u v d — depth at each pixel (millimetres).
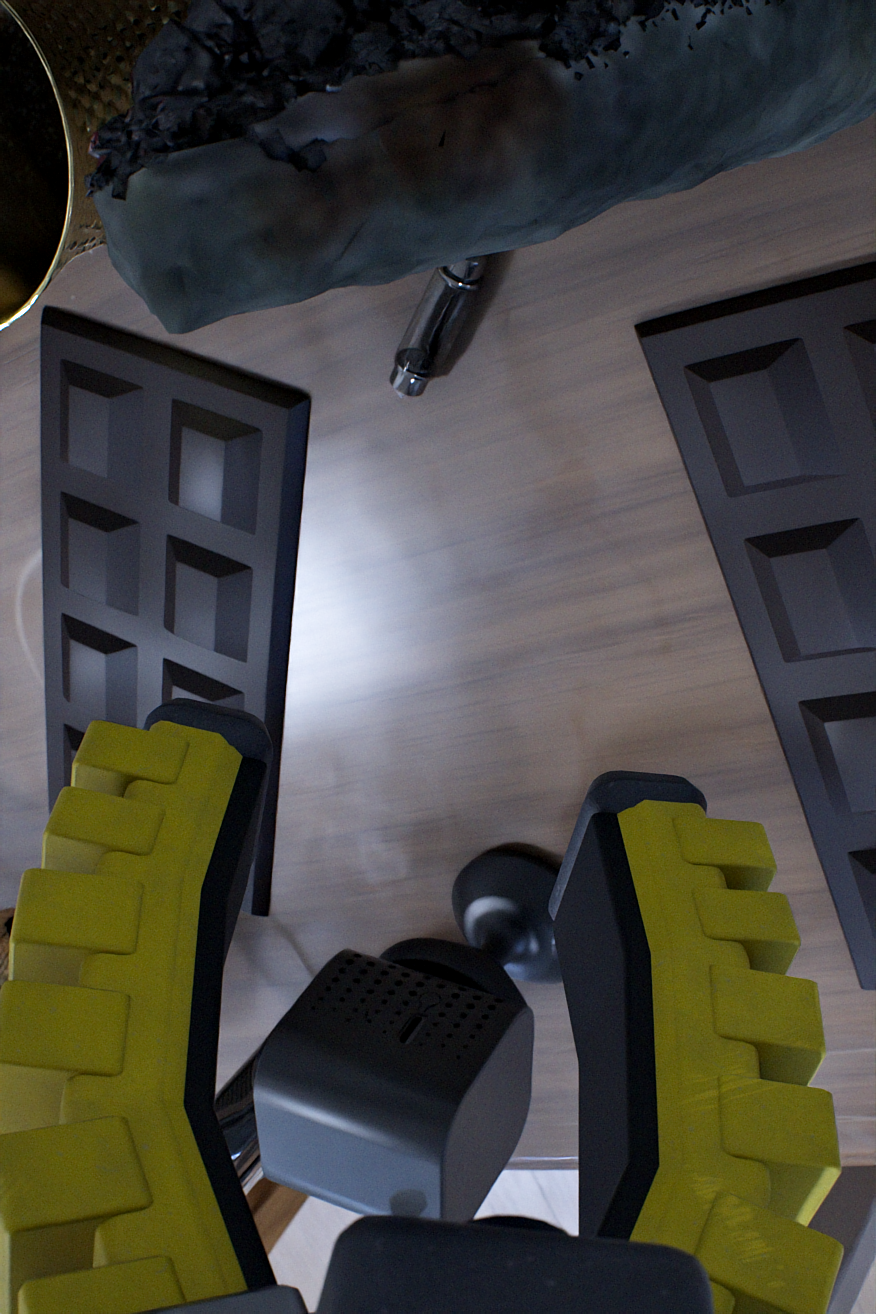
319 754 355
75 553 347
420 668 329
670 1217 143
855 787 286
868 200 239
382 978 306
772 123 192
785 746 293
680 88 165
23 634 381
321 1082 288
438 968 313
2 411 347
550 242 268
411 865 359
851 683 280
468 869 346
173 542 336
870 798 285
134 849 162
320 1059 290
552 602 306
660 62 160
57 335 323
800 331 251
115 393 321
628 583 296
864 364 247
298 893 381
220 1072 434
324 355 301
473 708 328
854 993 319
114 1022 146
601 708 313
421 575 317
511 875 338
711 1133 151
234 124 143
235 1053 426
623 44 156
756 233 250
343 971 308
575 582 301
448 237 153
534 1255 96
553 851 337
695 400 266
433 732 336
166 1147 138
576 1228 1690
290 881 381
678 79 163
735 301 257
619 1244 99
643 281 264
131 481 333
